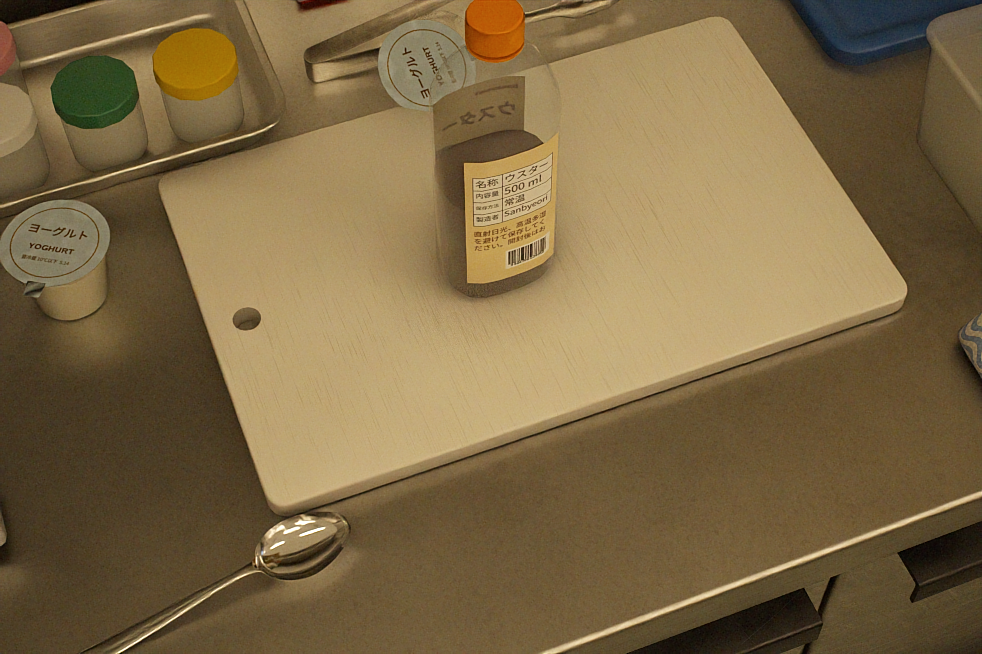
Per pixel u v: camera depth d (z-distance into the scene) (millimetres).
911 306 1017
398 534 927
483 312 999
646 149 1074
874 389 982
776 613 970
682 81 1110
